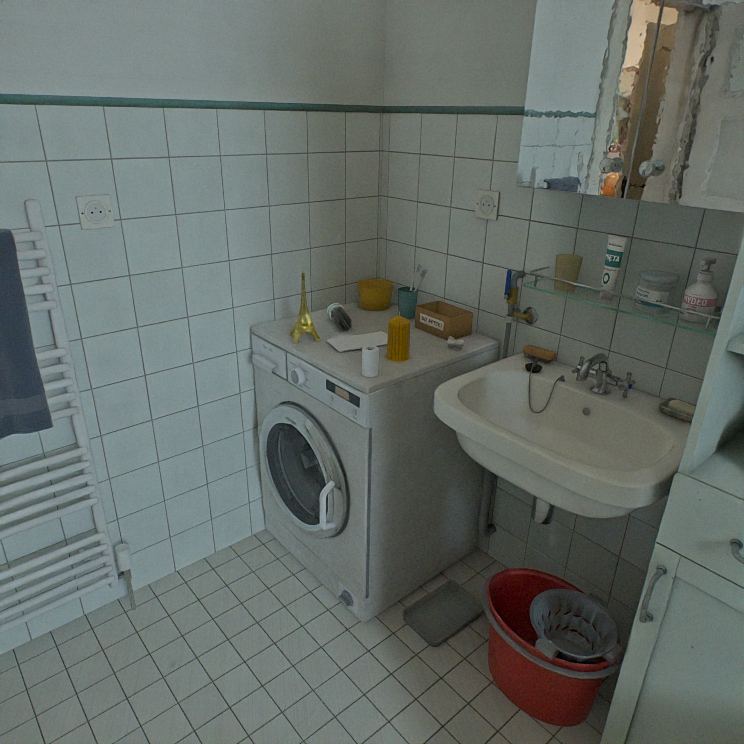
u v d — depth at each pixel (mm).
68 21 1340
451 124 1782
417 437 1698
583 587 1845
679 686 1212
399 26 1851
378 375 1559
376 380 1529
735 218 1263
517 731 1536
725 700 1141
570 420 1547
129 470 1801
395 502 1731
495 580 1687
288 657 1732
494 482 2031
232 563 2088
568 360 1676
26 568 1582
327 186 1939
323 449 1674
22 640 1751
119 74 1442
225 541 2150
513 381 1628
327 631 1821
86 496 1736
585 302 1444
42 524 1675
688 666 1184
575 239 1566
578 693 1479
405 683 1660
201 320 1796
